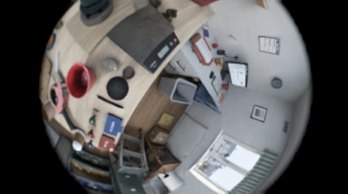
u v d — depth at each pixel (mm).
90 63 168
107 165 747
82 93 132
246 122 892
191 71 796
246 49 631
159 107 1451
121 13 165
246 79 824
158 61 316
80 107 157
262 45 404
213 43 761
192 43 608
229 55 917
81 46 112
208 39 745
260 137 571
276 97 599
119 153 567
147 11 199
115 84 249
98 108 219
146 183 784
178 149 1316
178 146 1365
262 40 362
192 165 996
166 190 639
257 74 751
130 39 209
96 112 201
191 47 631
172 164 948
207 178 737
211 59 729
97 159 588
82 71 145
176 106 1694
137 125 1253
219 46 907
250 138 696
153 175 761
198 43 586
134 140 964
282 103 451
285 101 398
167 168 907
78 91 122
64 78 83
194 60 685
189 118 1623
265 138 488
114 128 258
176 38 330
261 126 652
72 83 98
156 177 823
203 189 512
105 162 690
